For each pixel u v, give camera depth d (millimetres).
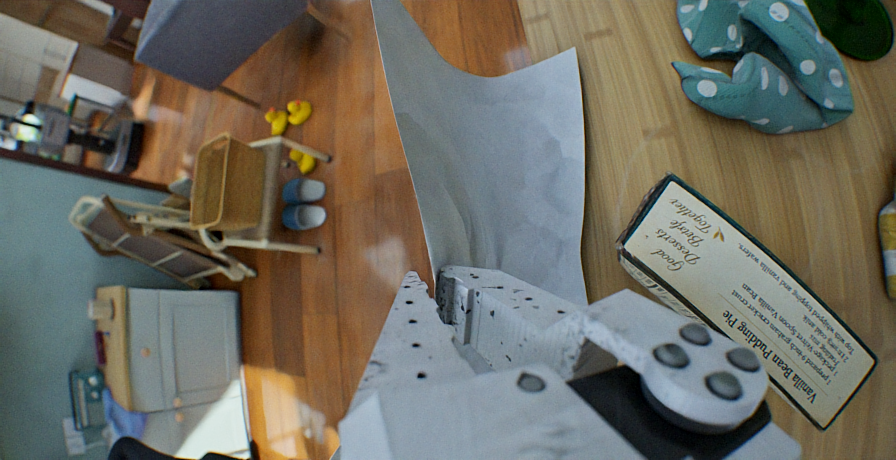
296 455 1351
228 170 1051
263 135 1711
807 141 145
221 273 1739
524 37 1123
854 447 104
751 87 125
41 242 1049
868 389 107
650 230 114
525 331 79
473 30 1220
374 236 1292
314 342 1366
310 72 1609
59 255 1122
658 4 195
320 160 1477
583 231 206
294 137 1584
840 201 132
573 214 201
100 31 3182
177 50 1189
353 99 1440
